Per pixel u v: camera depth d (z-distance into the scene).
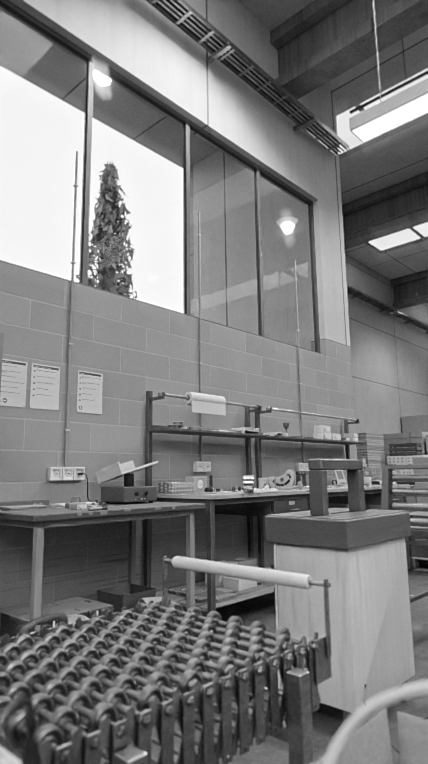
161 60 4.789
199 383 4.591
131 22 4.569
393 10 5.195
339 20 5.759
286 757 1.956
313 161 6.637
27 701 0.401
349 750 0.896
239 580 3.932
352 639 2.095
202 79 5.195
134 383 4.075
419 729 0.980
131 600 3.315
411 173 9.281
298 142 6.422
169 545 4.121
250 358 5.177
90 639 1.194
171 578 4.092
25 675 0.922
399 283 14.237
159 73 4.747
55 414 3.546
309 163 6.555
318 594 2.219
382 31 5.358
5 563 3.173
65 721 0.770
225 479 4.688
